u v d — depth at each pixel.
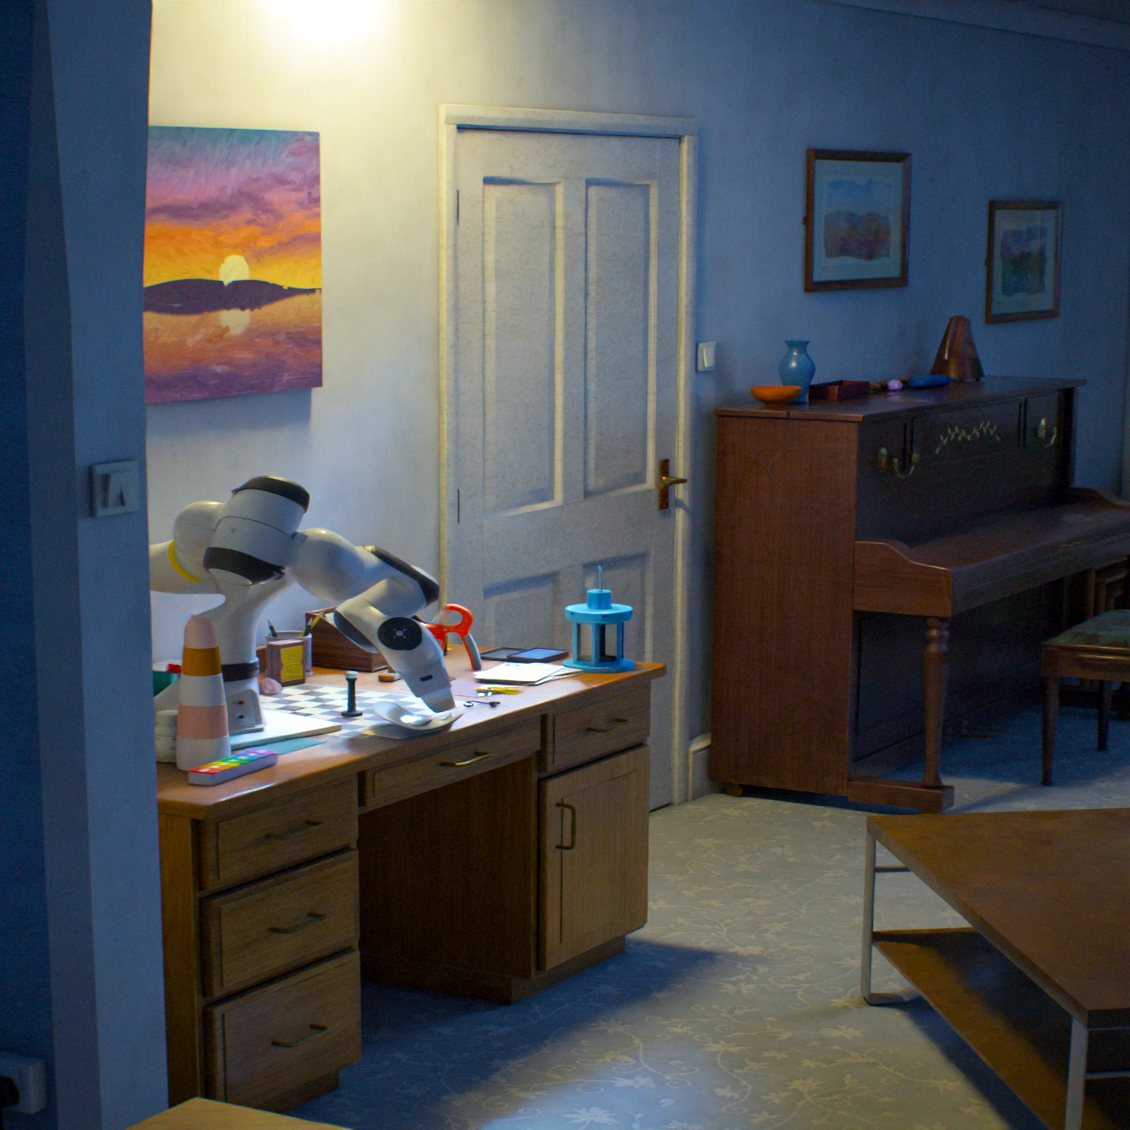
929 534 6.723
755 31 6.388
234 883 4.011
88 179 3.322
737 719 6.506
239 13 4.678
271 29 4.763
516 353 5.632
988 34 7.651
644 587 6.264
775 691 6.441
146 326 4.529
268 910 4.059
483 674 4.883
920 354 7.482
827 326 6.930
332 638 4.986
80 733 3.447
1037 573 6.659
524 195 5.586
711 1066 4.519
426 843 4.883
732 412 6.339
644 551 6.225
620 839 5.013
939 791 6.284
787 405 6.445
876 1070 4.496
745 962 5.142
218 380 4.718
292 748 4.267
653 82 5.987
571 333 5.812
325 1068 4.249
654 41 5.969
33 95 3.241
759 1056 4.572
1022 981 4.571
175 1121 2.394
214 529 4.048
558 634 5.928
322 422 5.049
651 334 6.136
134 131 3.386
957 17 7.412
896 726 6.714
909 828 4.744
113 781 3.510
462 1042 4.646
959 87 7.508
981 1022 4.341
